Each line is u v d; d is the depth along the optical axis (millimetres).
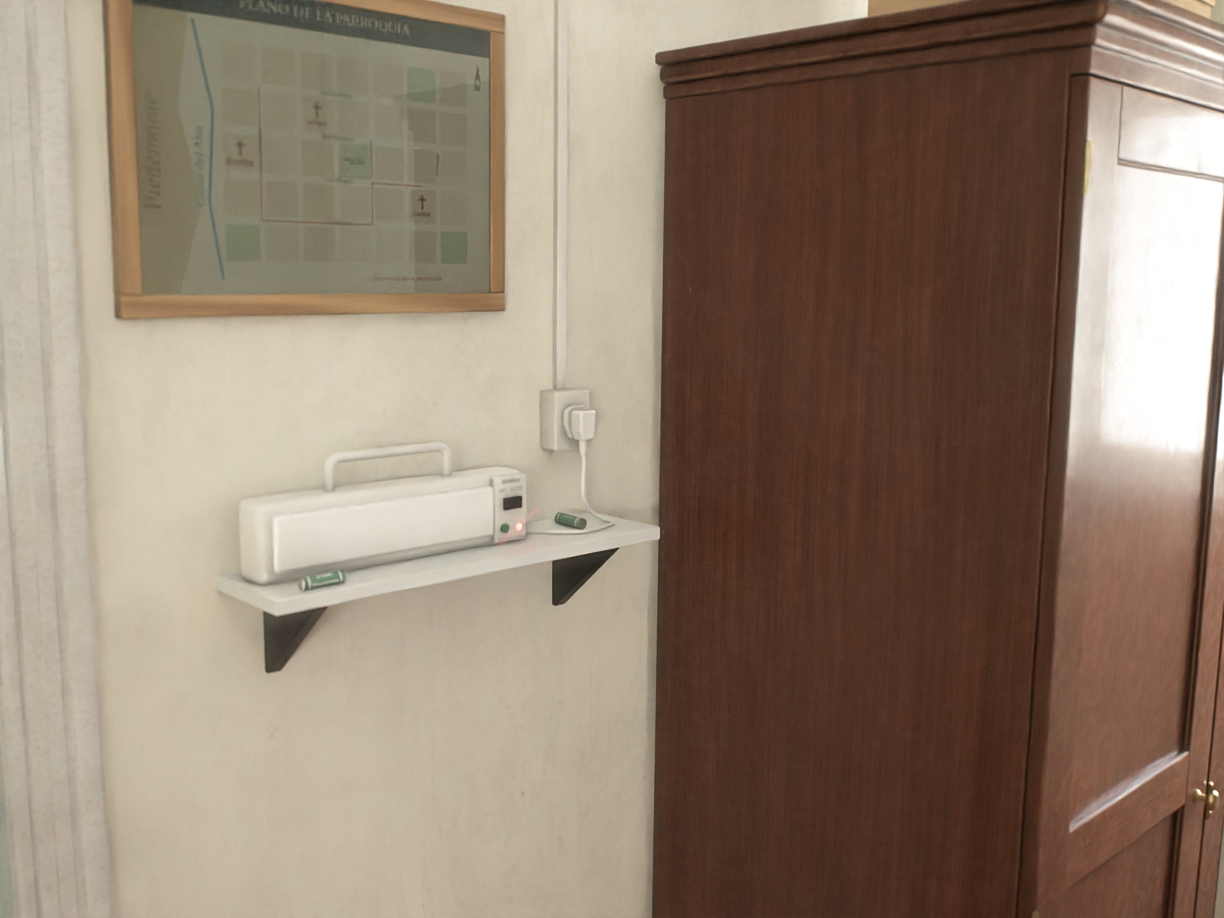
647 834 1769
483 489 1371
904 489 1384
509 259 1473
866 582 1434
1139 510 1404
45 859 1157
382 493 1293
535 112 1474
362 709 1401
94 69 1113
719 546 1600
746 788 1606
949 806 1379
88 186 1122
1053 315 1233
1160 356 1396
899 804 1429
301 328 1291
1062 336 1230
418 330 1394
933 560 1364
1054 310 1232
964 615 1342
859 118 1380
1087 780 1392
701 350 1591
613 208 1580
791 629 1524
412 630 1437
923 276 1339
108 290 1146
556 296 1521
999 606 1309
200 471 1231
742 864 1624
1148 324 1363
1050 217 1225
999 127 1256
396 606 1417
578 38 1507
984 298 1288
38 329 1094
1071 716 1321
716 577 1610
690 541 1638
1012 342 1269
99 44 1113
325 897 1395
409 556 1326
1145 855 1547
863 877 1478
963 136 1287
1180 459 1472
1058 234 1221
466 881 1540
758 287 1511
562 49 1479
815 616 1495
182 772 1255
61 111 1082
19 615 1119
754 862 1608
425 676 1458
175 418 1206
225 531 1258
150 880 1243
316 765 1366
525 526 1425
